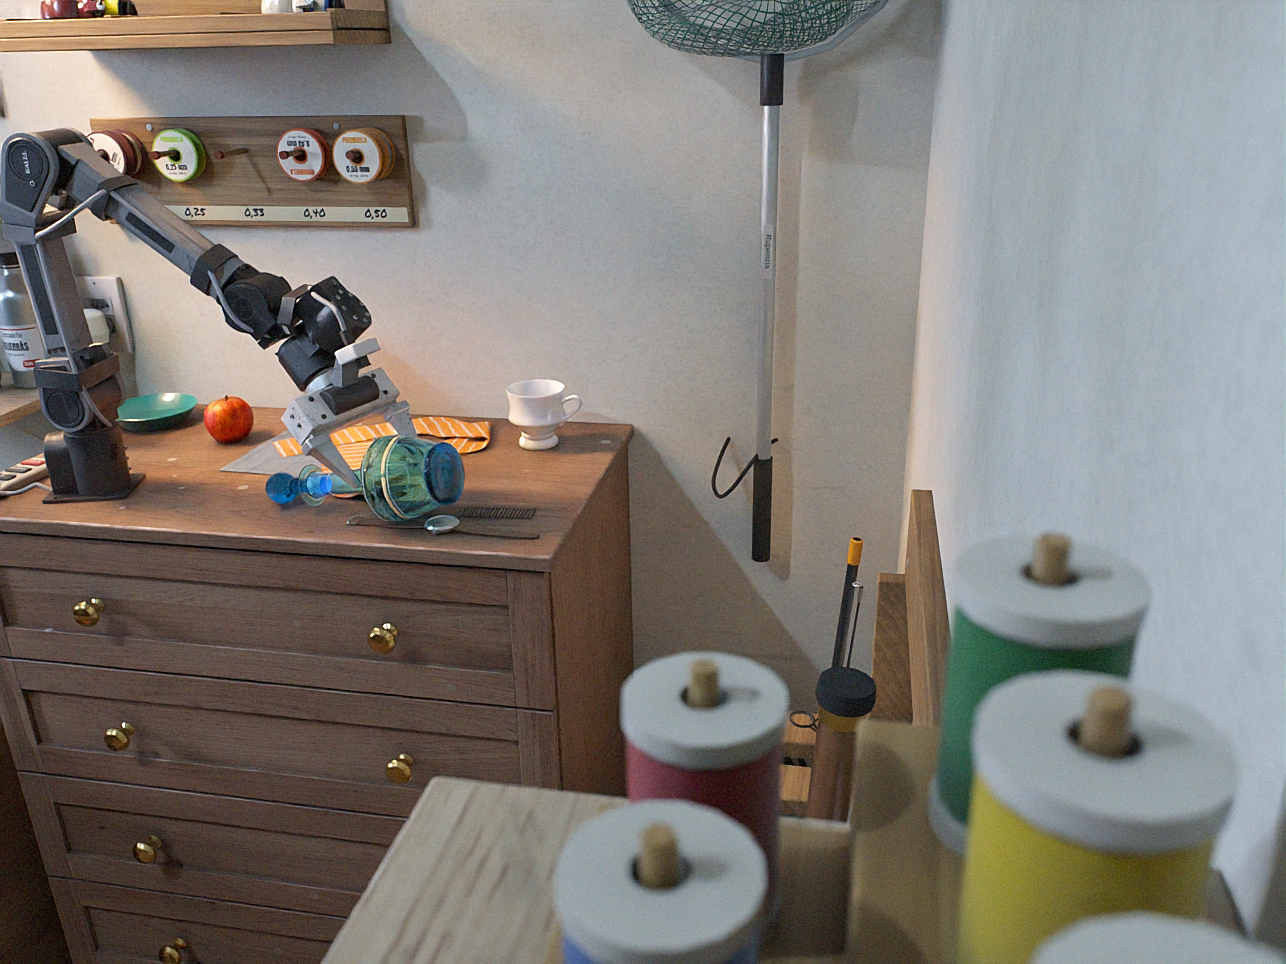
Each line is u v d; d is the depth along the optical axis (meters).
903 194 1.384
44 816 1.505
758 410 1.493
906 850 0.166
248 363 1.667
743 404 1.534
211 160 1.538
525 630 1.229
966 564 0.158
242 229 1.584
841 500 1.559
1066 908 0.114
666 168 1.431
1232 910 0.206
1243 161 0.228
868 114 1.357
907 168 1.372
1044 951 0.091
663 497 1.614
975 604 0.150
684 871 0.141
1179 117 0.277
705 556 1.637
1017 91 0.584
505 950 0.201
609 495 1.485
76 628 1.372
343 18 1.305
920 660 0.786
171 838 1.483
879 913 0.154
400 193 1.501
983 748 0.118
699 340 1.511
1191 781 0.112
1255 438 0.212
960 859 0.164
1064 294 0.418
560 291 1.524
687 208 1.445
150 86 1.529
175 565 1.293
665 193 1.443
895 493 1.539
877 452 1.521
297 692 1.330
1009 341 0.560
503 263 1.525
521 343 1.565
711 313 1.493
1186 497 0.253
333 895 1.452
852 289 1.443
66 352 1.289
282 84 1.490
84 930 1.581
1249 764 0.206
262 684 1.337
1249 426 0.216
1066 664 0.146
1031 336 0.491
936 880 0.160
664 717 0.169
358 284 1.581
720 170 1.418
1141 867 0.109
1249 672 0.209
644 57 1.384
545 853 0.225
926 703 0.713
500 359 1.581
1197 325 0.253
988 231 0.681
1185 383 0.259
